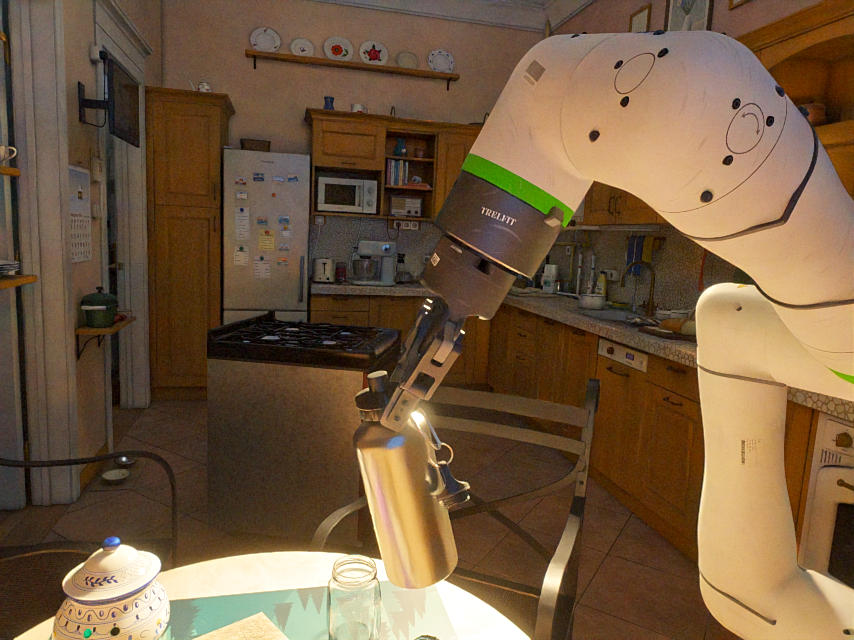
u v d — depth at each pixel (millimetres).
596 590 2246
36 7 2407
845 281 444
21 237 2517
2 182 2425
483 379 4889
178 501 2797
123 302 4030
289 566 1004
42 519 2569
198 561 2308
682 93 326
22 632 1243
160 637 816
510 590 1460
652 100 337
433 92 5041
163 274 4200
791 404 1961
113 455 1542
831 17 2101
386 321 4628
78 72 2737
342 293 4477
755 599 793
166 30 4508
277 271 4330
